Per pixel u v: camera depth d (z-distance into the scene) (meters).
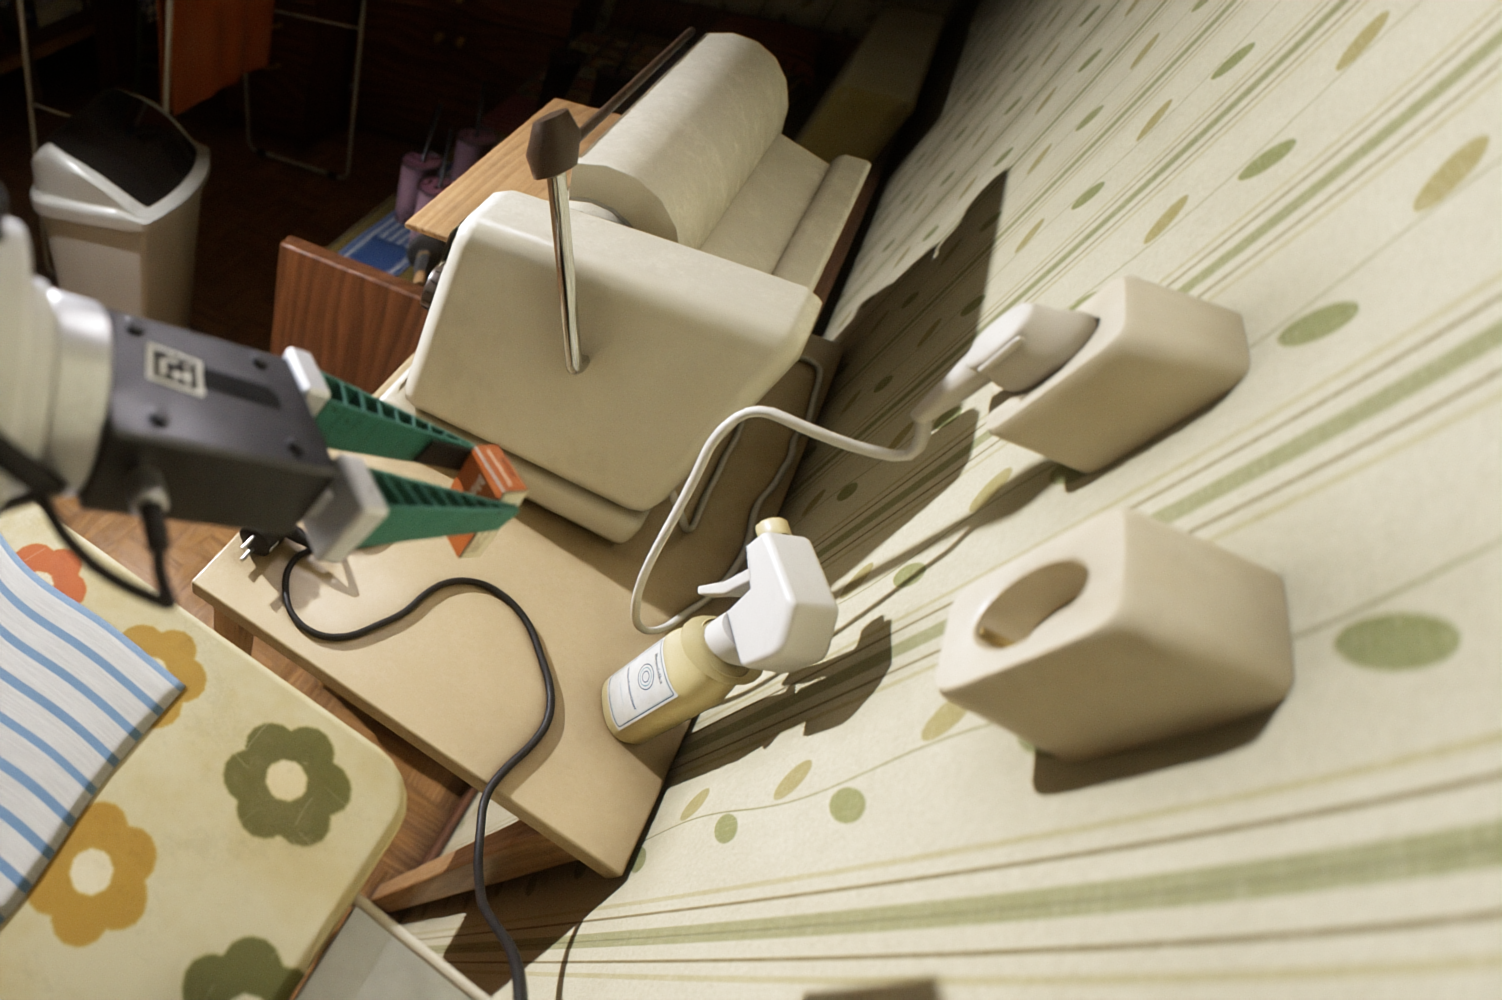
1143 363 0.238
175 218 1.261
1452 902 0.108
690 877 0.371
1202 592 0.172
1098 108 0.474
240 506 0.202
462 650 0.535
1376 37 0.240
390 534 0.228
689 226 0.471
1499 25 0.185
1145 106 0.406
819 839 0.294
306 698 0.332
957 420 0.408
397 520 0.220
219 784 0.308
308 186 2.341
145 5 1.737
